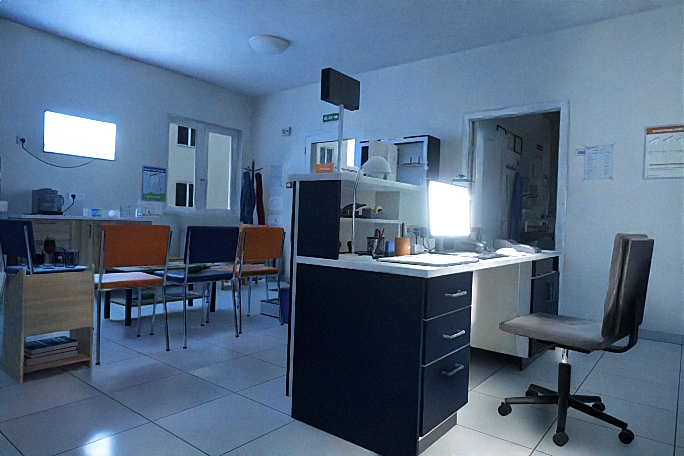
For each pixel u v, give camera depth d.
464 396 1.943
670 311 3.663
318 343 1.927
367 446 1.760
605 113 3.971
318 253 1.934
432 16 4.038
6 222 3.161
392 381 1.694
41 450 1.671
